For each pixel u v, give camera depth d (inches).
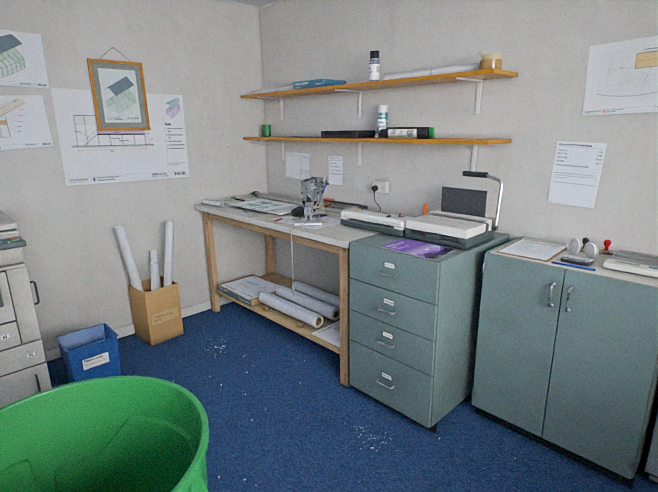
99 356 93.59
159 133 121.91
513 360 79.04
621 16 71.25
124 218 119.61
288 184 142.76
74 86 105.66
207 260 137.67
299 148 135.32
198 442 45.18
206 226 133.69
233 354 114.60
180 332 125.68
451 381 84.90
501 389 81.98
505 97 87.16
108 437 50.56
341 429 85.69
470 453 78.97
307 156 133.30
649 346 63.13
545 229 86.56
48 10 99.37
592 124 77.20
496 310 79.54
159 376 104.90
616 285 64.67
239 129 139.45
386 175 112.73
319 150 129.01
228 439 83.37
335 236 91.85
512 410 81.17
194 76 125.97
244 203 128.38
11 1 94.56
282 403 94.00
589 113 77.00
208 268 138.25
